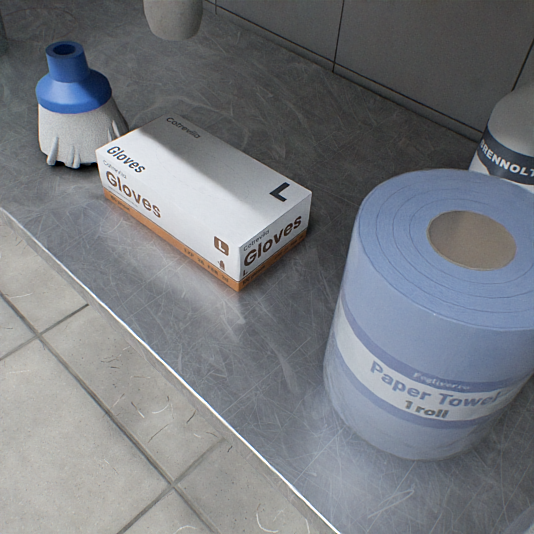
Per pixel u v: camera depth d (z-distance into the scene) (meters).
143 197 0.638
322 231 0.681
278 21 1.008
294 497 0.473
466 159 0.791
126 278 0.618
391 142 0.813
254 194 0.615
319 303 0.605
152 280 0.617
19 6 1.058
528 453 0.500
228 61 0.955
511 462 0.493
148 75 0.913
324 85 0.914
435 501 0.468
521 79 0.759
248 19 1.059
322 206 0.712
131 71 0.919
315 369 0.548
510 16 0.729
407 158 0.788
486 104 0.811
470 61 0.795
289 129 0.825
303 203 0.618
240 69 0.938
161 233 0.657
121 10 1.068
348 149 0.797
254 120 0.838
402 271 0.379
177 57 0.957
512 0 0.718
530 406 0.531
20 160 0.750
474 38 0.775
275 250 0.626
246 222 0.584
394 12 0.839
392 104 0.882
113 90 0.878
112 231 0.667
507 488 0.478
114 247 0.649
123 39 0.991
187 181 0.625
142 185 0.624
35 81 0.885
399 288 0.369
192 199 0.605
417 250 0.394
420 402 0.424
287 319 0.588
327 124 0.838
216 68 0.937
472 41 0.779
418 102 0.888
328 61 0.973
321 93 0.897
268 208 0.600
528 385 0.546
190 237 0.613
